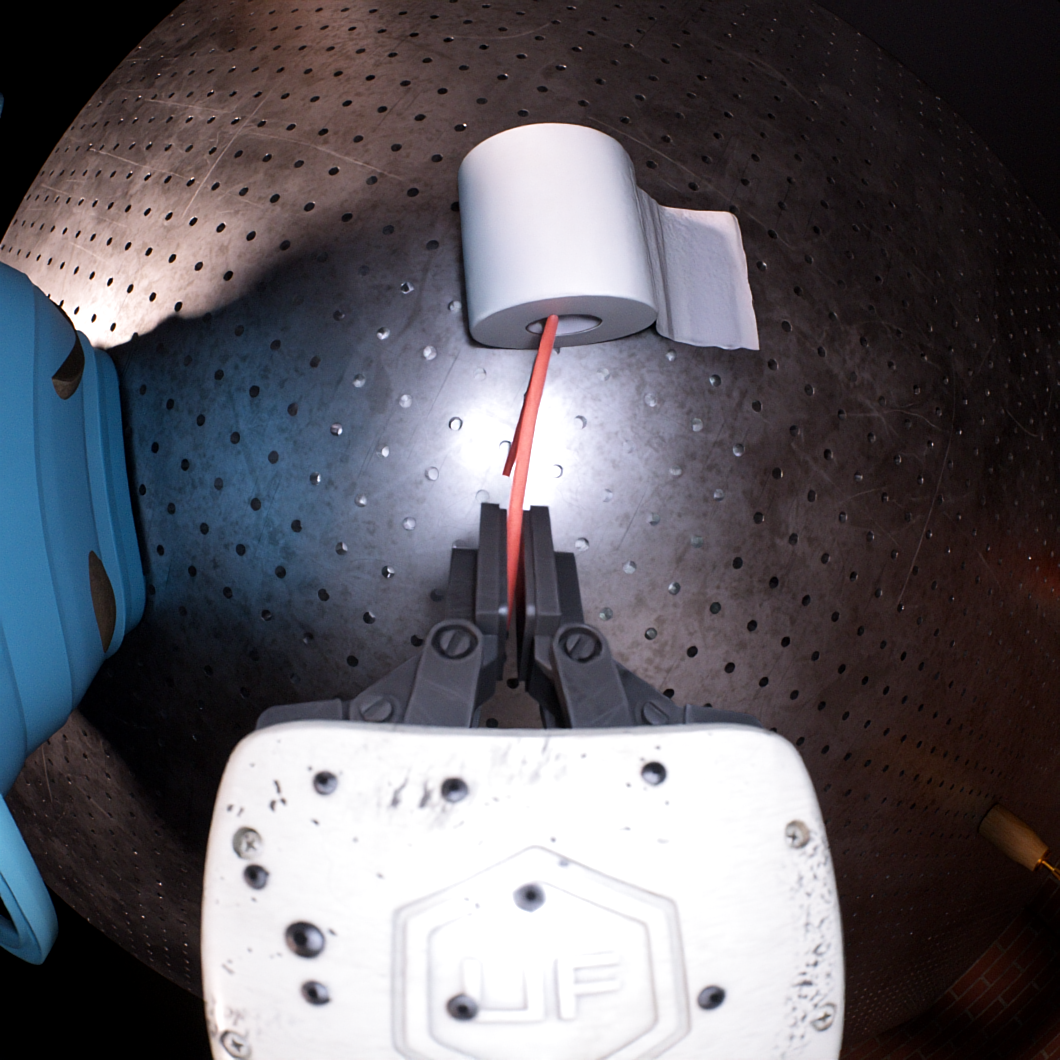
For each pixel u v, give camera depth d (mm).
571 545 234
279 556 227
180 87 180
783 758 71
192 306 208
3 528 101
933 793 276
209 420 217
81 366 155
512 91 203
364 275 223
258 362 215
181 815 243
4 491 102
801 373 230
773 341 227
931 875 296
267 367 216
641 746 72
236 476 221
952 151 212
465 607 117
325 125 199
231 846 52
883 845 278
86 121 170
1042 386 240
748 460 234
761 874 56
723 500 235
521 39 196
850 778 263
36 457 123
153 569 224
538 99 204
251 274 209
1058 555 260
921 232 222
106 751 237
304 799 60
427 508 229
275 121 195
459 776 66
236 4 166
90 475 173
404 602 233
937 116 207
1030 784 299
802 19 193
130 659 229
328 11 181
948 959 360
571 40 197
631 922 51
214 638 230
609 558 236
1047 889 453
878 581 246
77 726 232
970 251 224
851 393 232
